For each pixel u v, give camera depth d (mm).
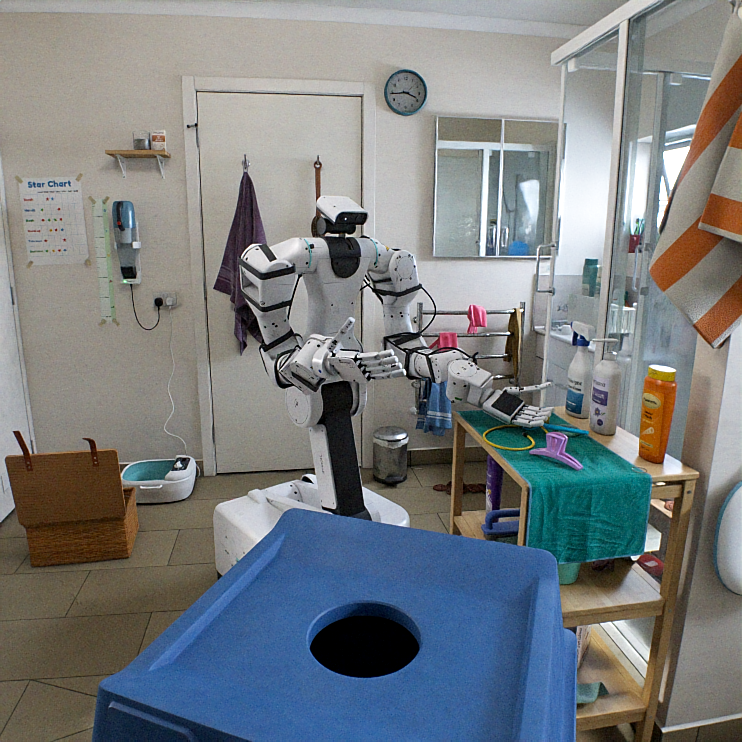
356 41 2789
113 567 2263
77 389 2960
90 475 2177
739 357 1173
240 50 2720
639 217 3170
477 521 1674
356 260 1667
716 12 2396
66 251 2802
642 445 1295
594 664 1515
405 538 860
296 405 1758
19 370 2832
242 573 783
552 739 577
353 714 568
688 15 2562
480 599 758
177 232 2864
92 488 2198
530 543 1186
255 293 1584
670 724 1383
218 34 2689
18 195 2712
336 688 603
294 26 2731
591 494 1181
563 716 703
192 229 2861
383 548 850
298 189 2910
